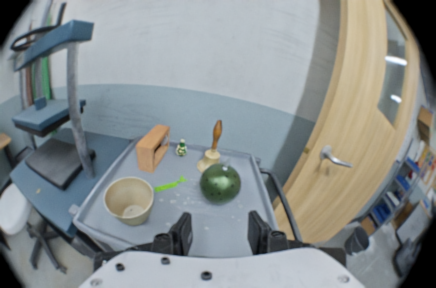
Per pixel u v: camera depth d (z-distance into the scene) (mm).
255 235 89
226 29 388
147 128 589
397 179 699
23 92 171
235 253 238
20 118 142
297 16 323
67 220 202
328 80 445
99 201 262
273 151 636
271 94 506
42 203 188
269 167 684
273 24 361
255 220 98
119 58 428
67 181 274
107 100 517
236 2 325
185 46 423
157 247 65
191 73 476
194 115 560
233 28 384
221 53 437
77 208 203
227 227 291
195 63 457
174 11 346
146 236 233
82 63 409
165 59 446
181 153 471
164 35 397
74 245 480
